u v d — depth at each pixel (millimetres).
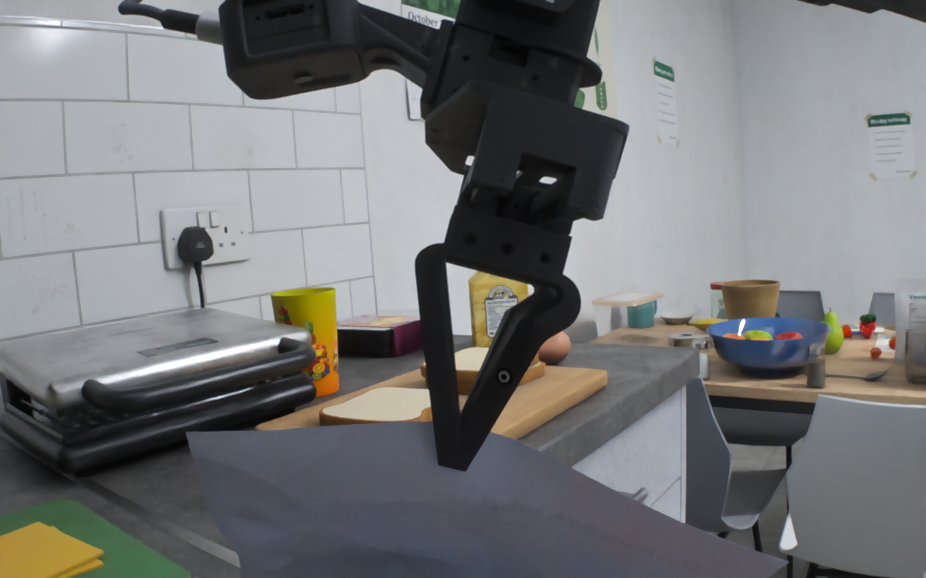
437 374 229
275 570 332
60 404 550
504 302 1008
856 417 982
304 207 1175
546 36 230
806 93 3145
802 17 3091
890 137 2931
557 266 219
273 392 730
